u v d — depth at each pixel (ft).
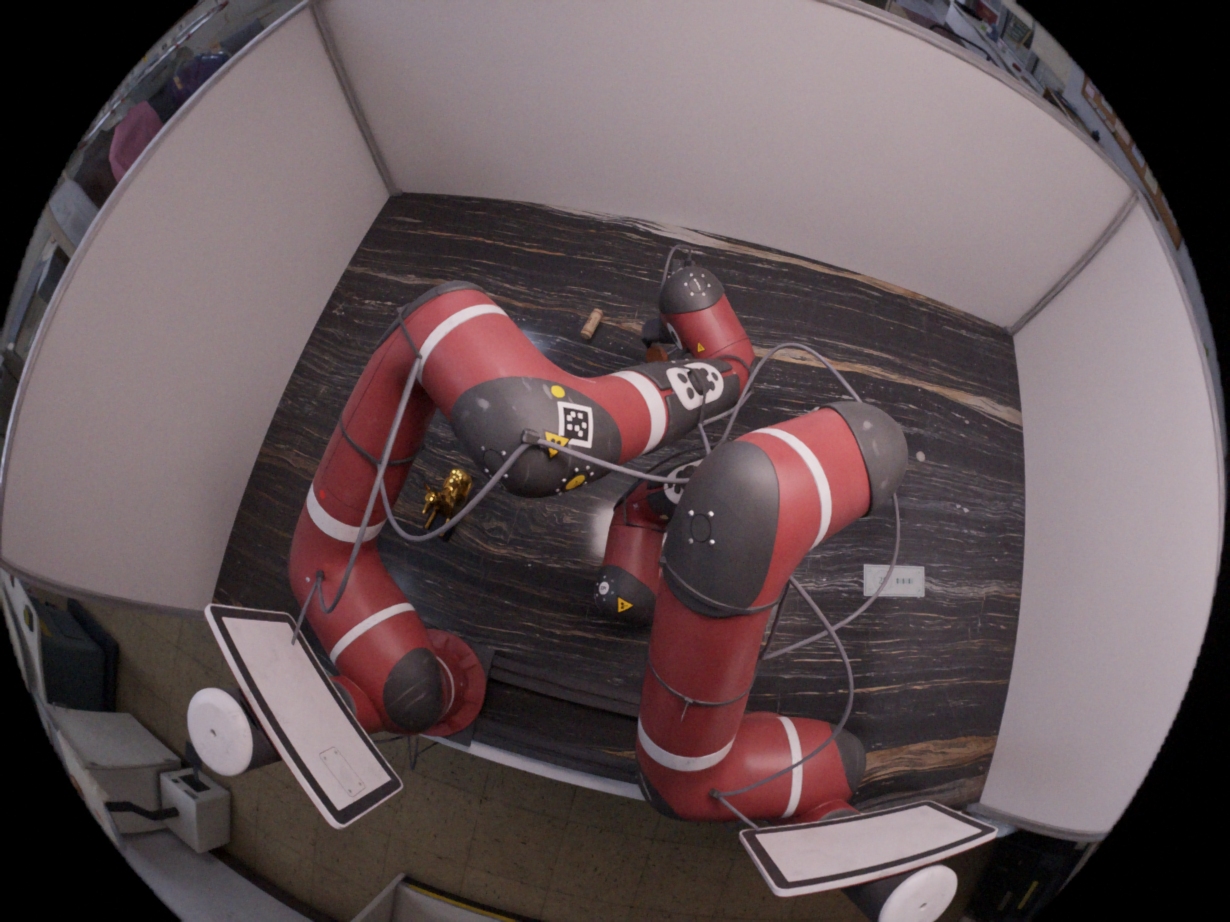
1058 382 3.086
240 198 2.607
